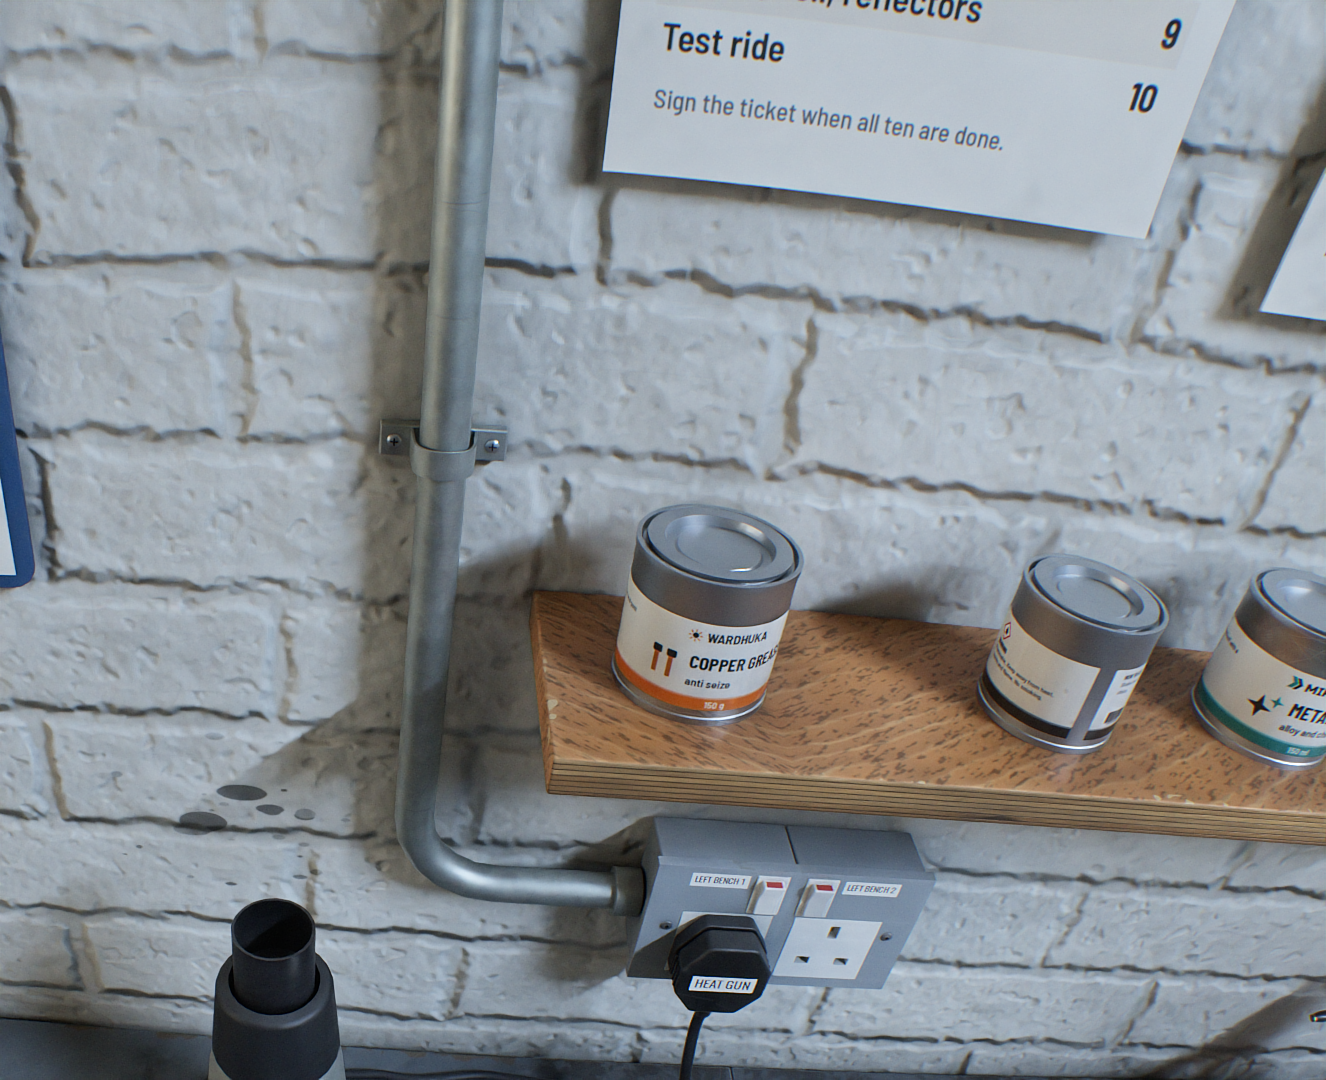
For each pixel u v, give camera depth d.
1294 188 0.364
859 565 0.494
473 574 0.517
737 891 0.577
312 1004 0.524
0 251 0.436
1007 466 0.454
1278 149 0.356
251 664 0.561
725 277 0.418
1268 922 0.614
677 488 0.479
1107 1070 0.718
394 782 0.603
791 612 0.508
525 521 0.497
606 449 0.471
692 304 0.426
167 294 0.444
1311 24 0.330
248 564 0.524
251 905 0.521
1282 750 0.426
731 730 0.443
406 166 0.403
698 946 0.581
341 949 0.694
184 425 0.482
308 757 0.597
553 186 0.403
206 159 0.408
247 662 0.561
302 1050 0.528
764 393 0.447
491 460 0.472
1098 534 0.469
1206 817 0.417
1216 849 0.582
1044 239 0.390
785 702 0.457
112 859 0.660
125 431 0.486
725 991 0.591
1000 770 0.427
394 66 0.380
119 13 0.375
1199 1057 0.702
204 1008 0.743
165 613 0.546
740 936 0.577
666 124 0.373
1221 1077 0.715
